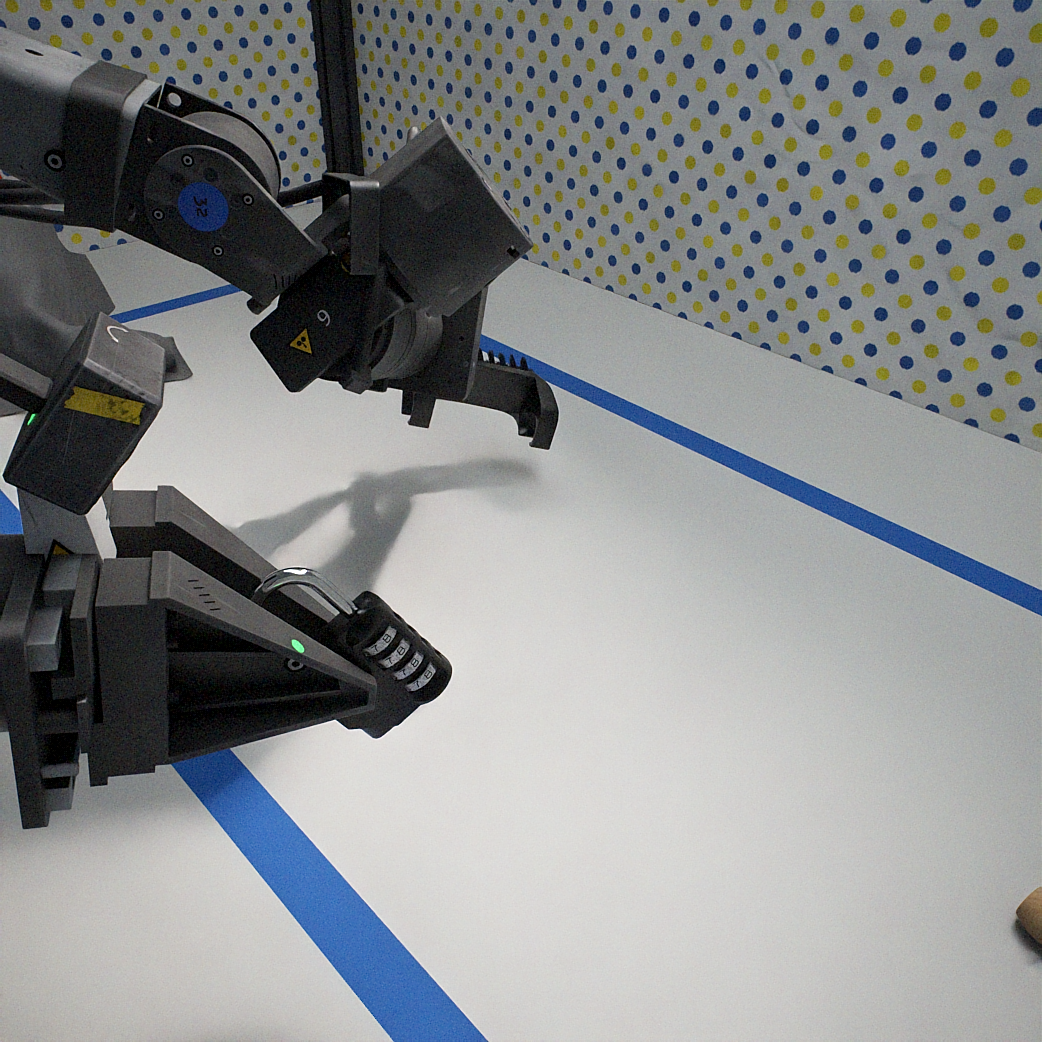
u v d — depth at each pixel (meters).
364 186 0.380
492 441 0.727
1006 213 0.680
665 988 0.365
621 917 0.390
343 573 0.582
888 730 0.482
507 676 0.509
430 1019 0.353
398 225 0.396
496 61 0.997
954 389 0.765
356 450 0.710
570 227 1.016
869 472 0.700
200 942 0.376
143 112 0.349
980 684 0.512
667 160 0.884
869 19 0.695
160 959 0.370
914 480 0.692
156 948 0.374
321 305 0.417
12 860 0.406
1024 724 0.488
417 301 0.414
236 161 0.362
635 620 0.551
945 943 0.384
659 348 0.885
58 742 0.264
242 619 0.268
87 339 0.230
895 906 0.397
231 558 0.293
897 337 0.784
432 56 1.068
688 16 0.806
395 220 0.394
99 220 0.369
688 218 0.894
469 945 0.378
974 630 0.550
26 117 0.342
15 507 0.635
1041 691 0.508
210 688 0.291
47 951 0.372
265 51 1.125
